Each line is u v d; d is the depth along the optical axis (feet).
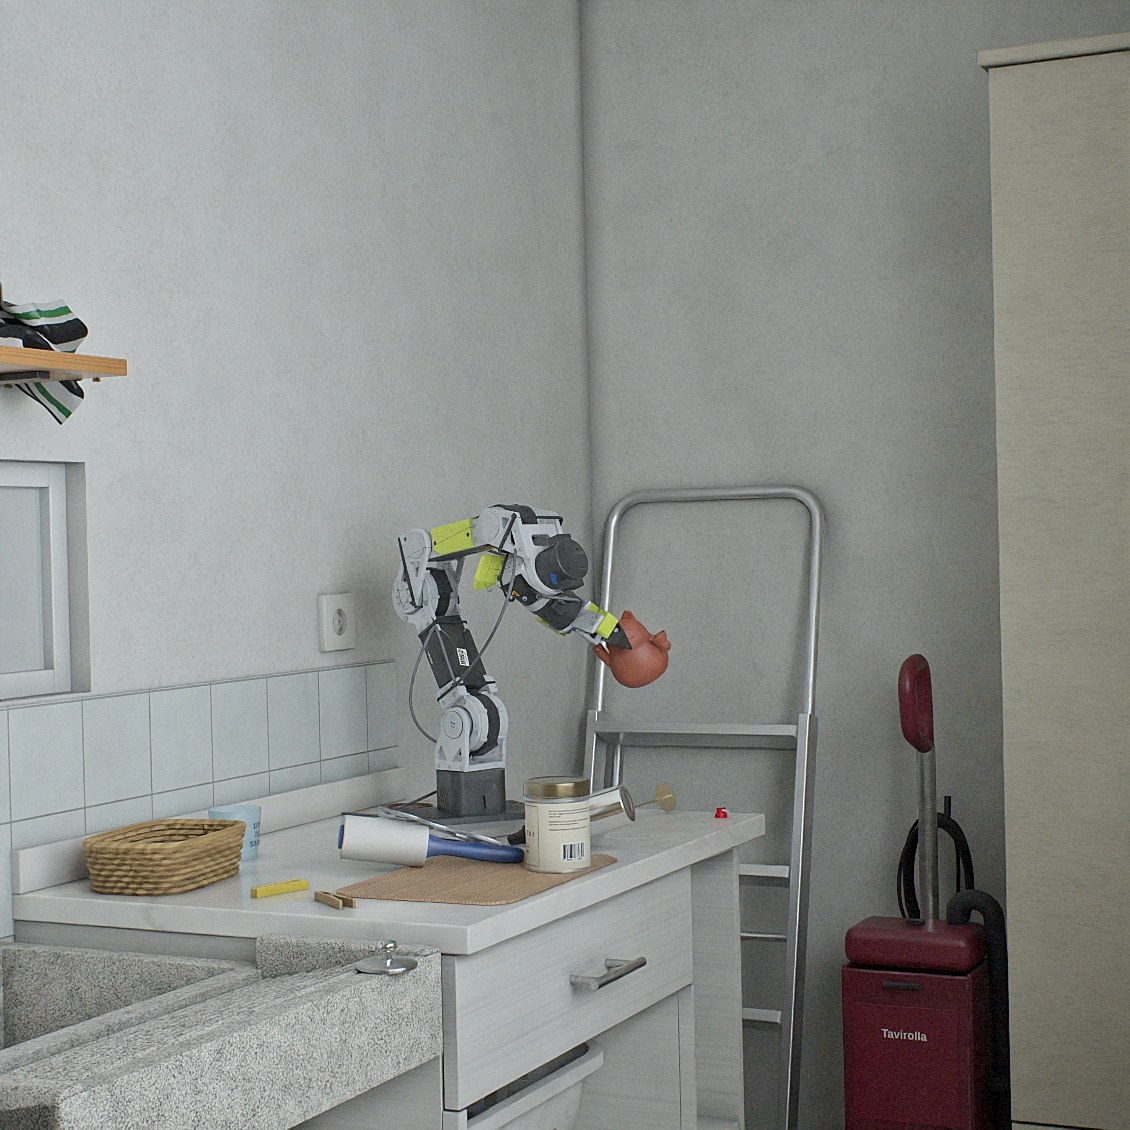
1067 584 9.539
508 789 11.169
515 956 7.085
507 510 8.643
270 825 8.967
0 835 7.460
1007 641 9.671
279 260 9.213
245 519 8.935
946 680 11.277
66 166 7.881
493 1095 8.980
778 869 11.062
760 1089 11.821
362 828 7.728
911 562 11.352
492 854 7.835
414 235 10.332
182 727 8.472
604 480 12.187
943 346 11.245
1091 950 9.524
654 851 8.161
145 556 8.287
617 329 12.128
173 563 8.457
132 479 8.219
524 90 11.495
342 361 9.686
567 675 11.874
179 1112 5.327
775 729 11.238
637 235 12.057
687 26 11.886
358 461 9.802
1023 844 9.657
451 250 10.684
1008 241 9.629
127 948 7.293
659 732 11.537
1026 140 9.581
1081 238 9.476
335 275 9.642
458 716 8.856
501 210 11.212
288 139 9.297
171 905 7.188
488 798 8.900
